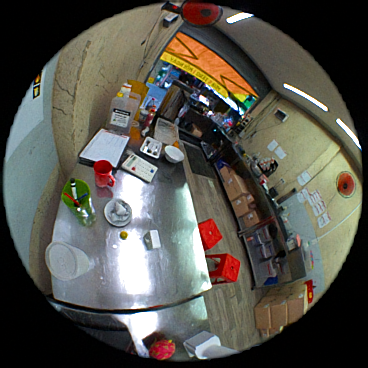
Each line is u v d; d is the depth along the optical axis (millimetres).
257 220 1778
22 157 104
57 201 394
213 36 1001
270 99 2047
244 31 527
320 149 1166
